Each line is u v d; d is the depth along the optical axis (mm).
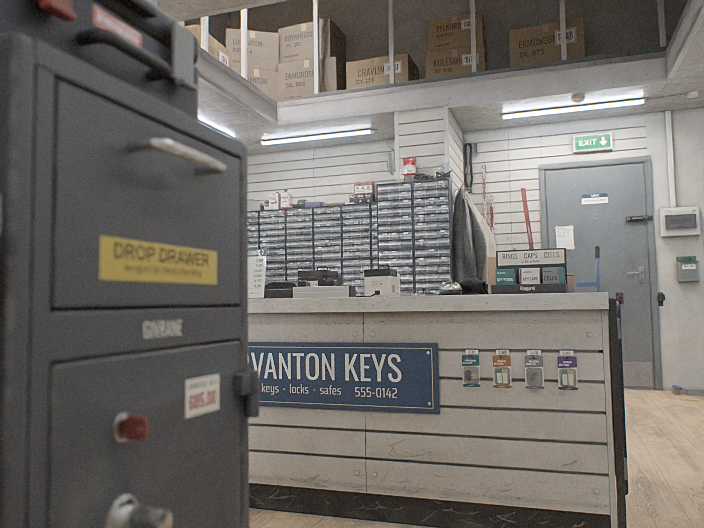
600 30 5547
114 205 573
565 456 2002
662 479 2648
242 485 784
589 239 5452
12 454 457
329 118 5377
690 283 5169
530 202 5634
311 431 2294
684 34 3900
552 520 2008
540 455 2027
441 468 2130
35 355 480
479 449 2092
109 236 565
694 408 4320
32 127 487
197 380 692
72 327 518
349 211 6046
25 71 481
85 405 528
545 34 5050
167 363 641
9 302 462
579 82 4718
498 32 5846
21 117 476
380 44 6228
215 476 721
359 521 2200
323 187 6314
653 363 5225
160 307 651
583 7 5607
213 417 722
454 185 5253
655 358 5210
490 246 5389
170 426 642
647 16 5426
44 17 580
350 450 2240
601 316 2007
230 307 793
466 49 5267
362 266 6002
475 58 5090
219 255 748
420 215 4920
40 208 490
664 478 2662
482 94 4955
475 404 2106
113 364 563
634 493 2465
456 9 5993
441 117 5064
